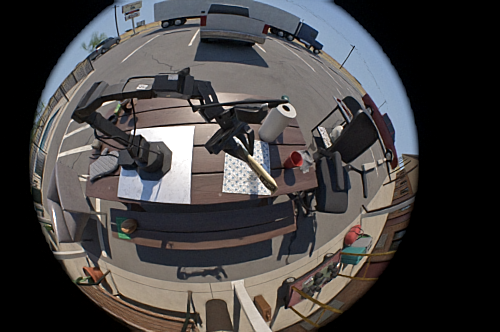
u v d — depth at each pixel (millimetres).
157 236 651
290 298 580
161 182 506
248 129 294
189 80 196
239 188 550
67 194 410
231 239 710
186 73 1049
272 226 766
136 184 484
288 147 673
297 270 933
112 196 448
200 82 208
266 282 875
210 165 578
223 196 533
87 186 423
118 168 507
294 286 654
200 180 547
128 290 530
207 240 691
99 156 483
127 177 487
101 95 140
